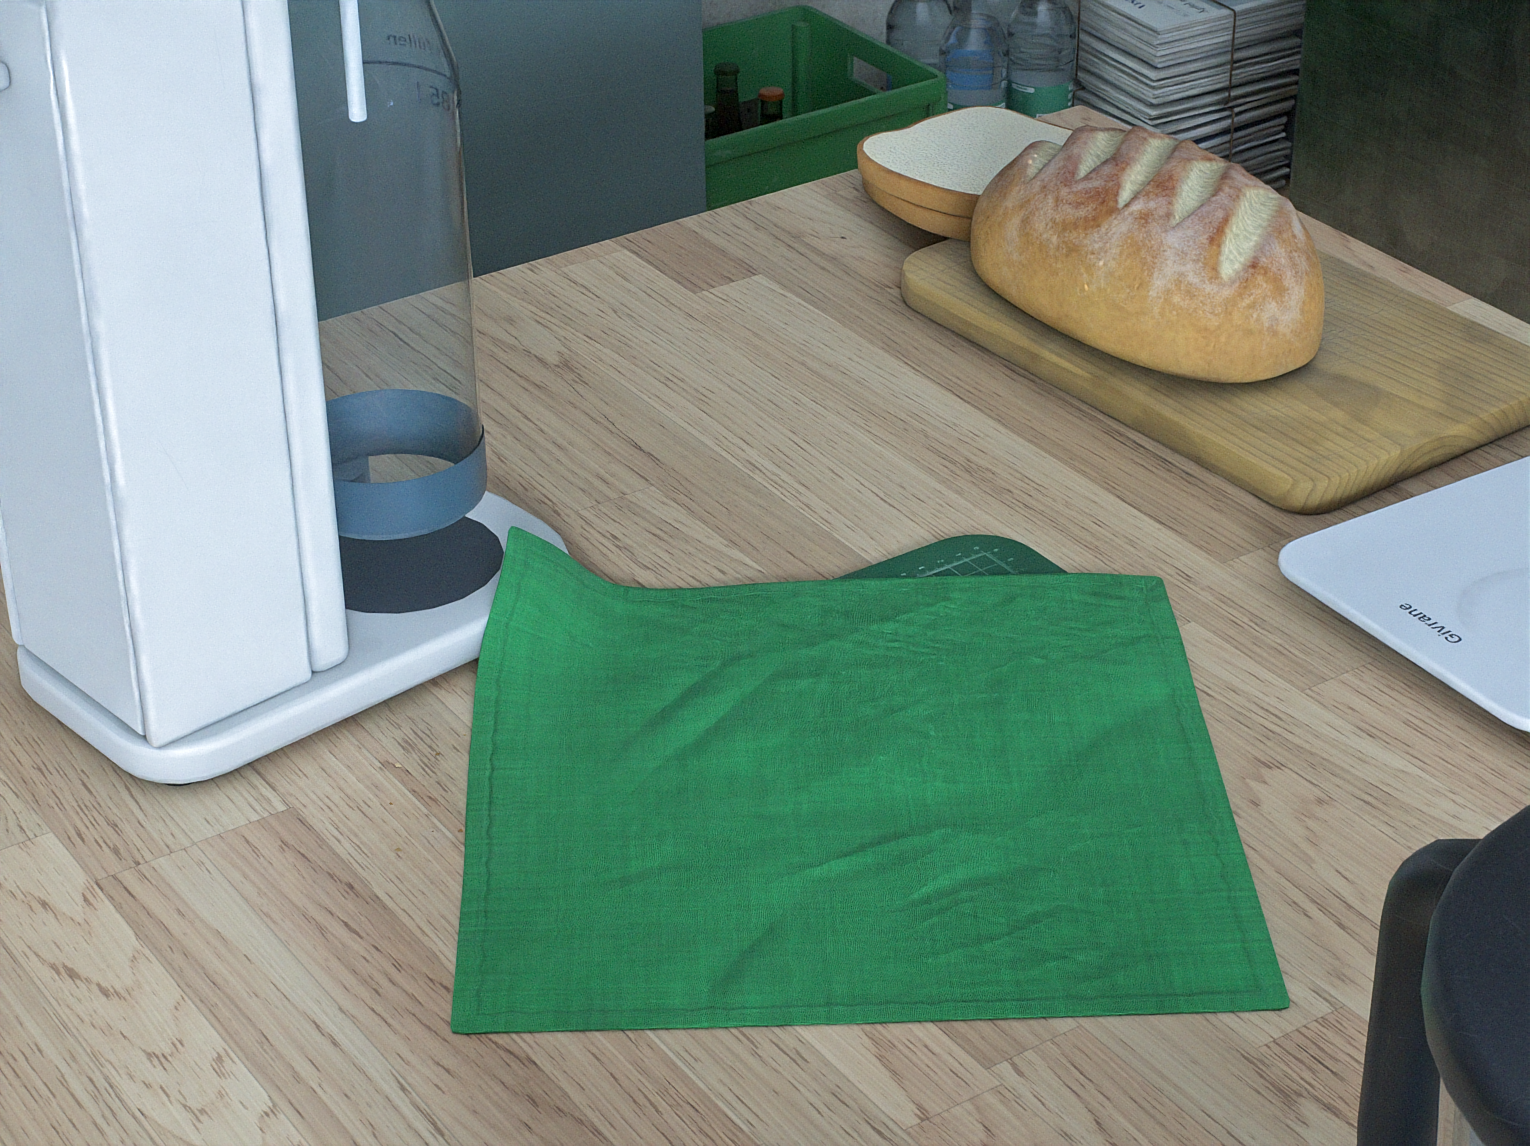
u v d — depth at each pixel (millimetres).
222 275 1126
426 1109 1044
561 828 1181
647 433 1459
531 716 1248
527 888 1149
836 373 1511
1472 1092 498
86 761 1226
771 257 1626
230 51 1091
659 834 1178
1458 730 1236
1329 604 1293
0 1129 1038
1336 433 1414
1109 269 1446
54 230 1096
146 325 1112
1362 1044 1069
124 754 1204
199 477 1155
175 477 1147
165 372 1125
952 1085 1052
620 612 1316
